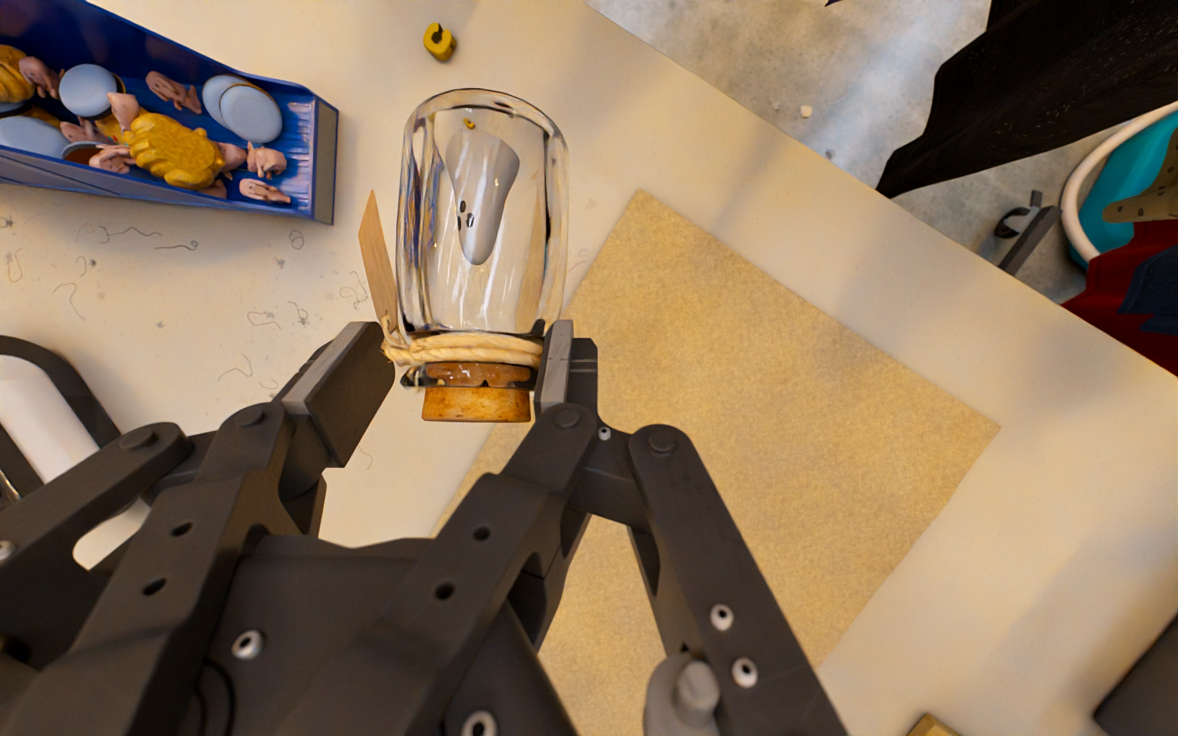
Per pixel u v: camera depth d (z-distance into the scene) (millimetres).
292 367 420
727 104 378
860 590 417
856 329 394
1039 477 402
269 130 357
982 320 389
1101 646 417
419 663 50
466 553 63
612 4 1200
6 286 423
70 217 413
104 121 338
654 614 82
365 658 50
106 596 60
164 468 88
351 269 407
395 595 58
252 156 363
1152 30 245
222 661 58
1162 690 390
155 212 409
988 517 408
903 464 401
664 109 380
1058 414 395
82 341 426
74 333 426
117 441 90
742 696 52
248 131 350
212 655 59
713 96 377
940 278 386
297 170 371
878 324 393
